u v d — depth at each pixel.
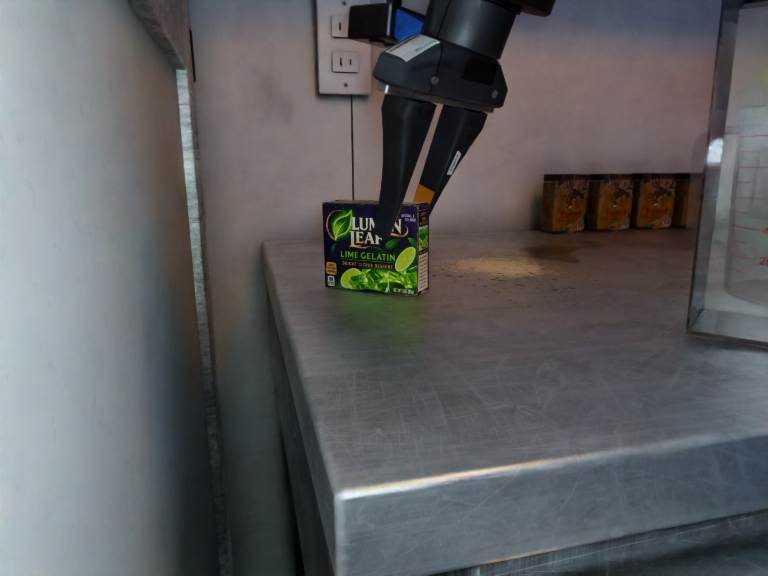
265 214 0.749
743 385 0.264
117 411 0.243
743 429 0.222
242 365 0.789
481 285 0.475
